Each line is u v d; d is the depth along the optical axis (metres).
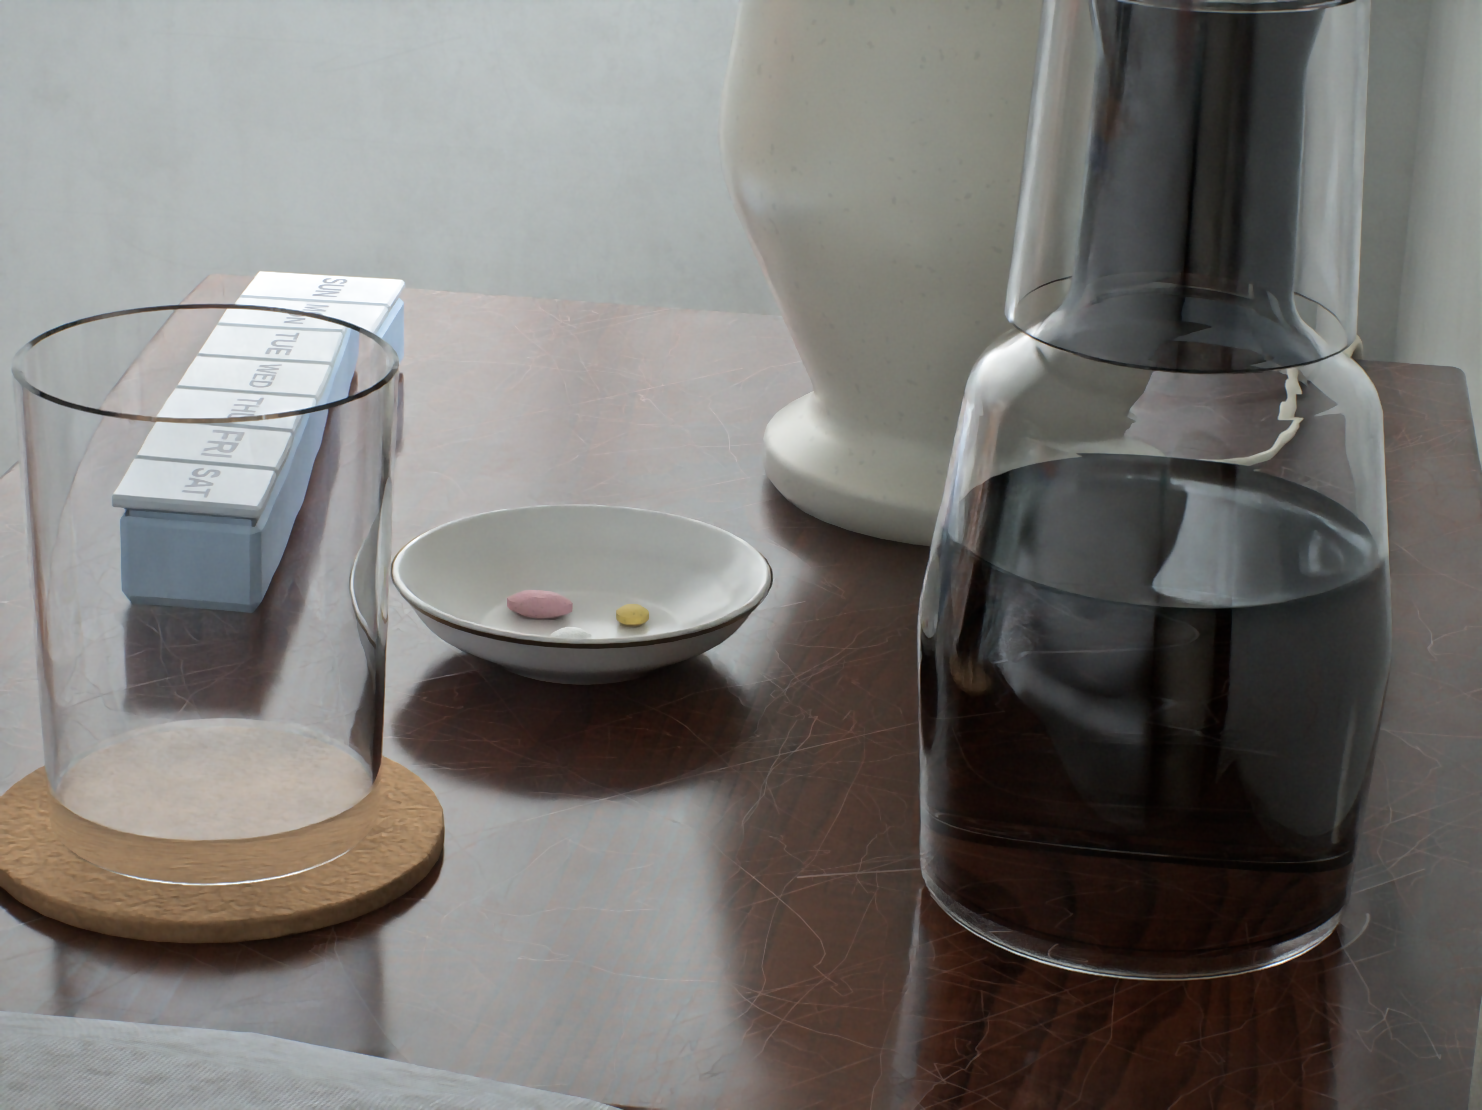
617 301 1.854
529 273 1.856
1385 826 0.757
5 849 0.712
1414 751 0.796
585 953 0.689
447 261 1.860
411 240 1.859
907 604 0.870
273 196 1.861
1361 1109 0.642
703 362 1.048
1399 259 1.787
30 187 1.879
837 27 0.860
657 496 0.937
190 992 0.669
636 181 1.830
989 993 0.679
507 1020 0.663
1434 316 1.537
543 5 1.804
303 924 0.692
